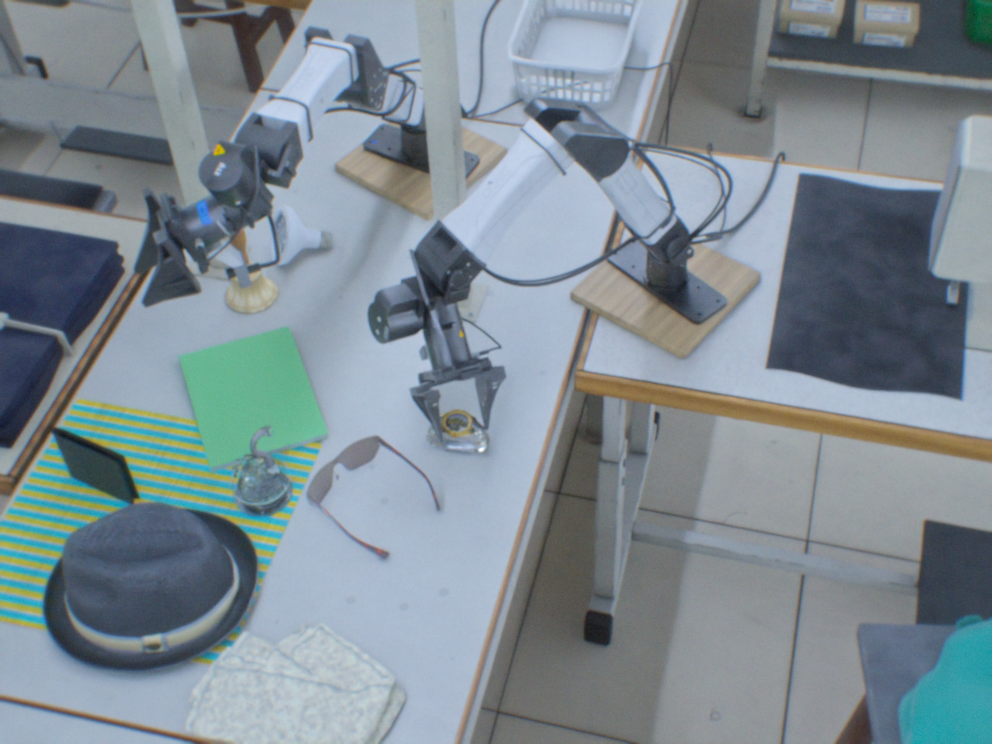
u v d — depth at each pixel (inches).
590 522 109.59
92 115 128.10
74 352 83.17
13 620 70.79
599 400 111.66
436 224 71.50
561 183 91.94
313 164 94.15
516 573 75.54
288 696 65.88
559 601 104.84
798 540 107.79
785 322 82.36
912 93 144.25
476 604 70.36
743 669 100.52
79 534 68.69
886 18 135.57
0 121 143.54
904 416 77.58
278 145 70.53
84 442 73.92
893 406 78.09
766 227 88.32
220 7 159.44
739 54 150.03
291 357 81.71
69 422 79.43
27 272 84.28
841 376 79.51
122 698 67.65
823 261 85.49
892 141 139.31
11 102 129.65
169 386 81.08
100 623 68.14
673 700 99.06
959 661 78.15
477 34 103.52
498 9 105.56
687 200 90.34
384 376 81.00
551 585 105.81
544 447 77.07
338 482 75.89
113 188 138.87
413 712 66.49
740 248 87.13
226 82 150.01
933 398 78.38
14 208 92.06
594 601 101.87
